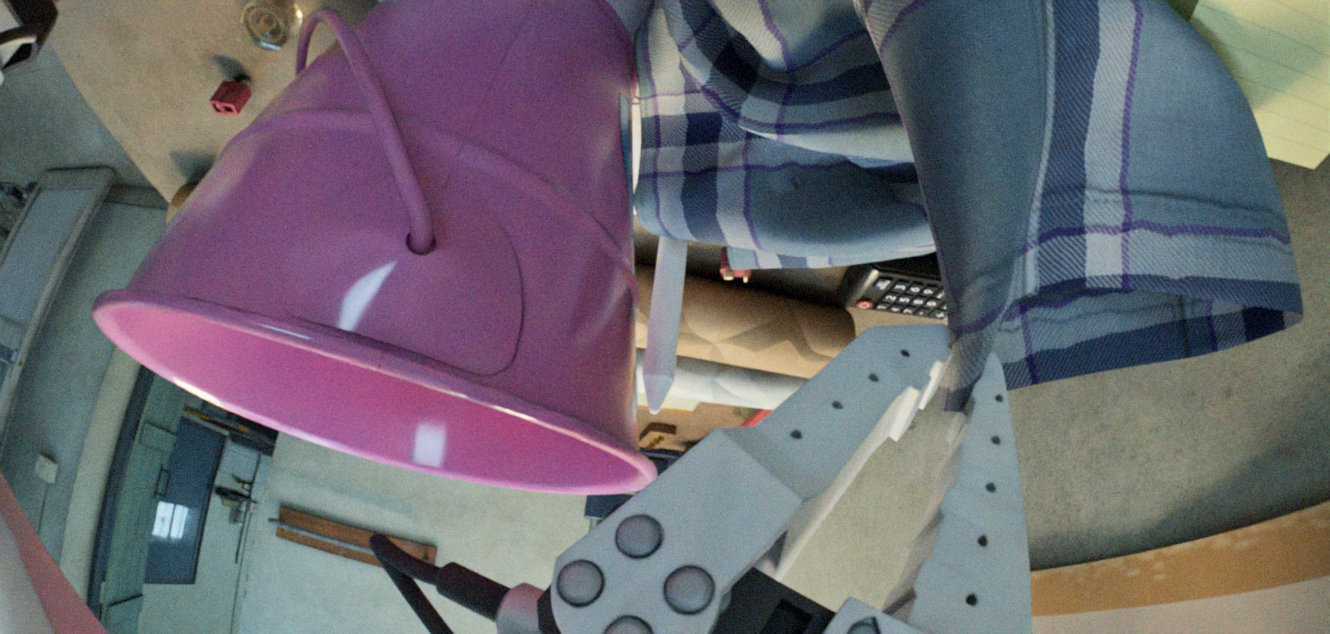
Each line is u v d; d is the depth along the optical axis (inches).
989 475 2.99
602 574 2.49
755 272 11.99
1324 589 3.35
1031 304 4.42
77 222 52.89
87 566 43.47
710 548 2.50
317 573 49.89
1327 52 2.31
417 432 7.37
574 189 4.33
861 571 20.08
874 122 4.89
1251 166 2.92
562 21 5.19
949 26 3.12
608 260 4.56
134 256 59.56
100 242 58.69
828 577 22.77
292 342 2.29
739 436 3.05
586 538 2.60
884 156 5.30
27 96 39.55
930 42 3.29
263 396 5.87
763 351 11.78
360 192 2.91
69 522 41.27
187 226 2.70
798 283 12.23
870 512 20.59
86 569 43.12
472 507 57.43
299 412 6.35
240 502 134.07
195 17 5.76
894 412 3.69
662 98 7.39
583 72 5.12
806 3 4.70
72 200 55.23
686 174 7.87
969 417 3.44
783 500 2.63
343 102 3.42
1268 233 2.90
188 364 4.63
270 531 50.40
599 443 3.45
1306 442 4.80
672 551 2.51
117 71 6.41
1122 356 4.20
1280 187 5.73
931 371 3.85
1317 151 3.40
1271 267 2.90
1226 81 2.84
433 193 3.13
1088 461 10.40
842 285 11.38
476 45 4.23
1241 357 6.61
